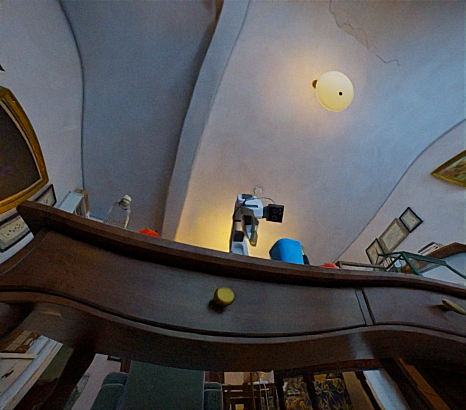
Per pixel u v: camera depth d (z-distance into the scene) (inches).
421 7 59.62
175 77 74.88
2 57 46.17
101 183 107.46
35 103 52.75
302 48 65.46
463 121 83.28
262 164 103.34
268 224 129.59
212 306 10.08
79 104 73.43
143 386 37.78
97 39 60.81
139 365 41.04
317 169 104.92
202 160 101.47
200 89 70.03
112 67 67.54
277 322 10.30
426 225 85.44
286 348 10.75
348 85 57.42
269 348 10.23
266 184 110.93
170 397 37.81
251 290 11.54
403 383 23.23
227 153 99.37
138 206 118.89
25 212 8.79
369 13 58.51
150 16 57.25
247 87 79.07
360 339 12.85
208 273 11.70
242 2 49.07
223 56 61.49
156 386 38.60
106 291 8.57
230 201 117.79
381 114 81.40
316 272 12.69
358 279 13.67
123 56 65.17
